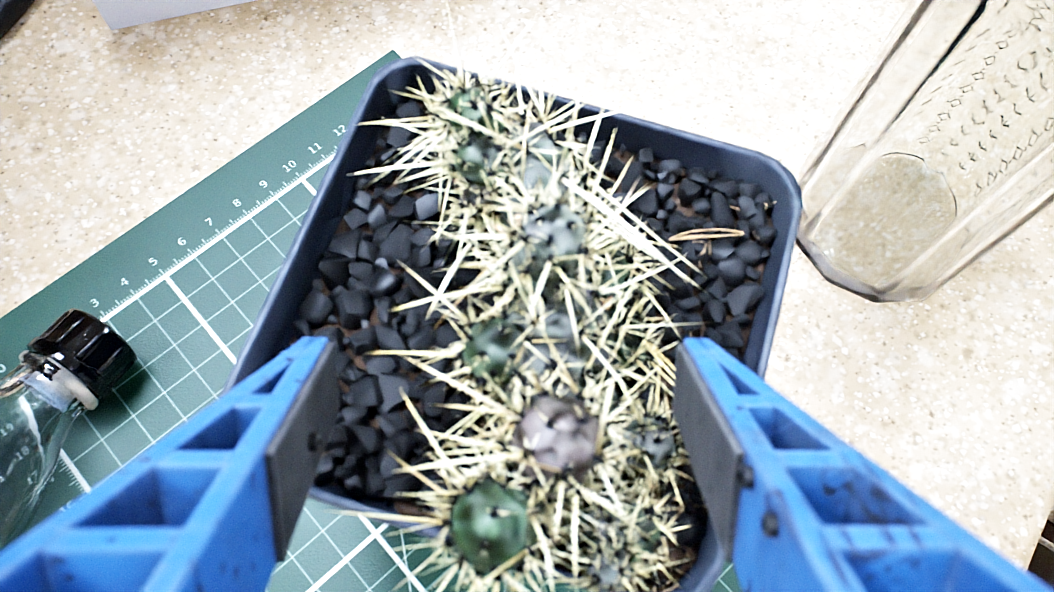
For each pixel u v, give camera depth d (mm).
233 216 254
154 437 228
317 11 287
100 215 256
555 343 131
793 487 88
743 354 158
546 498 120
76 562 77
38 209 256
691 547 144
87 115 269
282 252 250
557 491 120
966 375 246
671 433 140
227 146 266
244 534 89
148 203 258
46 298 242
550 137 146
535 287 125
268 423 101
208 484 92
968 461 236
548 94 167
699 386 117
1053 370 247
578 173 147
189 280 246
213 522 81
